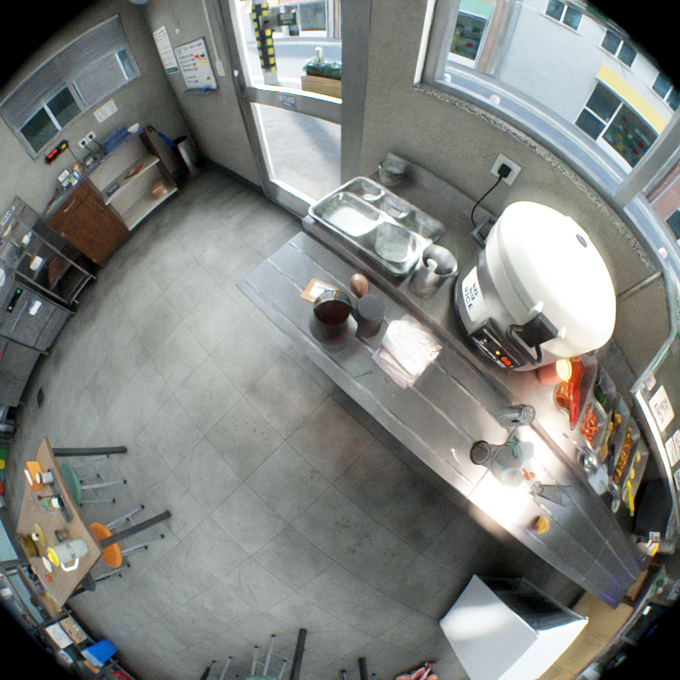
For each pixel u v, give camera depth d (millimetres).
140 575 1048
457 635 759
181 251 1867
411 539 1256
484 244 528
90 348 1609
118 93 869
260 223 1929
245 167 1816
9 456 1135
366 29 388
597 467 549
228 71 851
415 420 679
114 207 1798
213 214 1985
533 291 387
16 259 870
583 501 557
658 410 238
